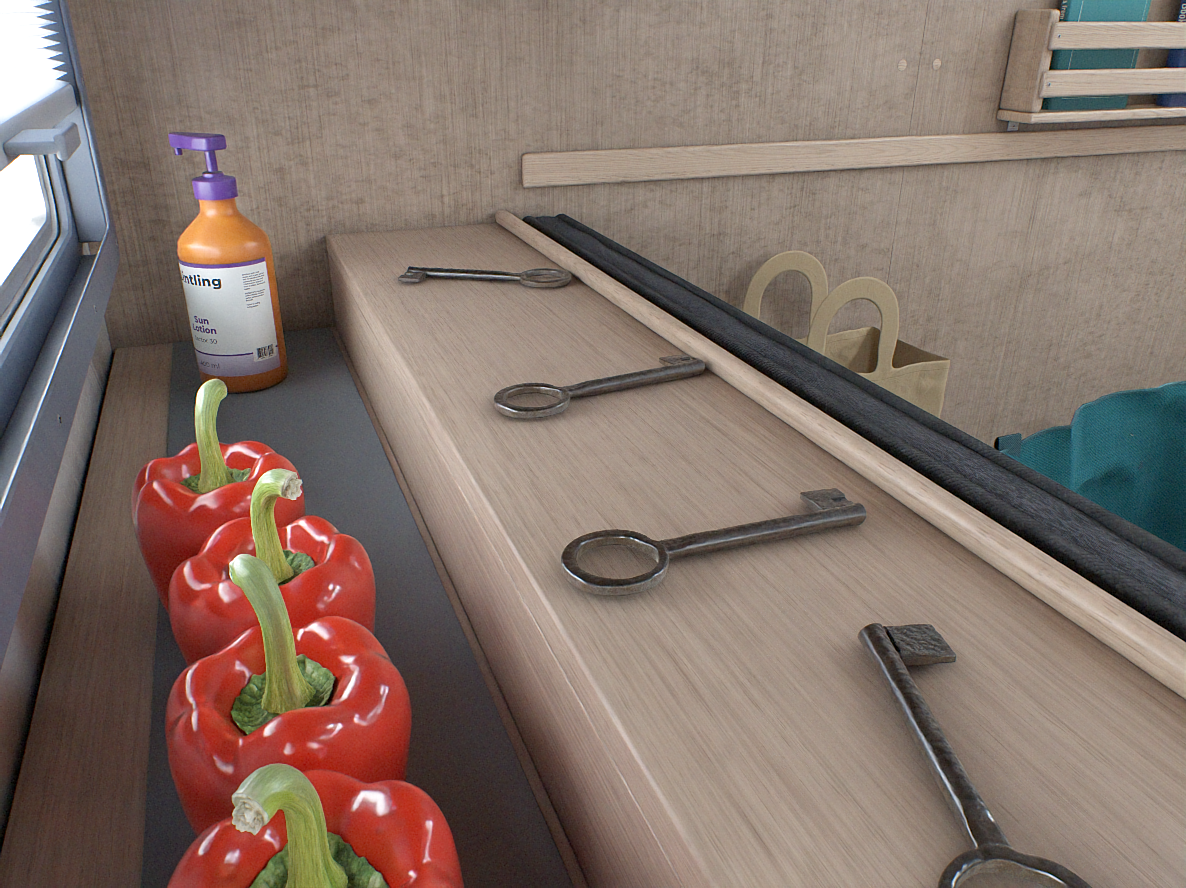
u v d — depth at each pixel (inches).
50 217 27.76
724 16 38.78
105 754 15.95
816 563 14.74
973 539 14.84
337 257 33.32
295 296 36.80
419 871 9.90
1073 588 13.24
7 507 12.68
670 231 41.77
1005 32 44.17
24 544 13.21
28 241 24.94
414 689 17.42
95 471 25.70
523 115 37.31
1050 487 16.20
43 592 19.61
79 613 19.66
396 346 24.14
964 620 13.38
